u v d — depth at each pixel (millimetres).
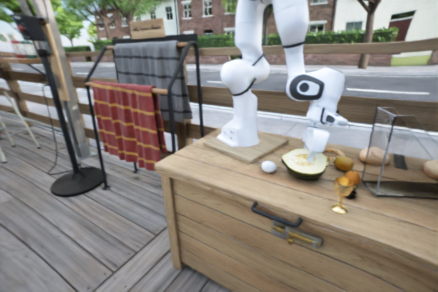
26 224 1550
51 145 2826
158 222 1519
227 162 982
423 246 564
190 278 1144
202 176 883
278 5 762
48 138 3067
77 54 2115
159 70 1459
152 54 1470
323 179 839
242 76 955
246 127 1067
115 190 1881
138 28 1552
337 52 1007
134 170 2139
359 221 637
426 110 951
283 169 913
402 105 985
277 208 711
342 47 991
